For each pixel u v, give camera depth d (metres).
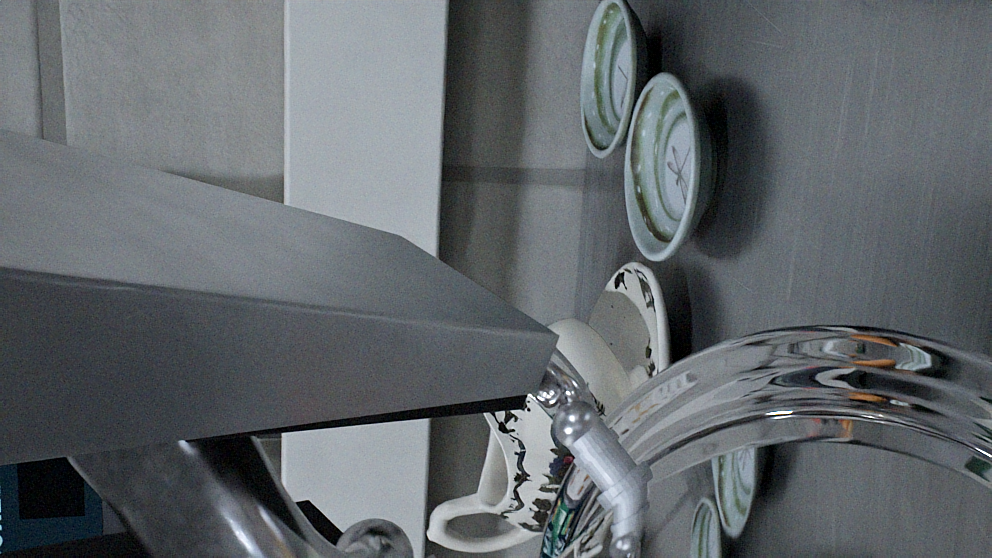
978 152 0.312
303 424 0.065
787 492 0.101
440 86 0.630
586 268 0.707
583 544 0.109
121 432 0.052
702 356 0.175
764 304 0.446
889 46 0.357
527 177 0.713
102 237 0.053
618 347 0.608
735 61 0.477
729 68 0.483
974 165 0.313
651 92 0.526
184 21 0.641
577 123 0.708
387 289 0.070
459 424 0.746
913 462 0.118
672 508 0.104
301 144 0.622
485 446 0.755
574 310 0.735
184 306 0.051
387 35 0.616
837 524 0.089
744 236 0.465
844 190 0.384
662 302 0.514
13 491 0.603
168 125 0.654
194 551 0.069
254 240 0.067
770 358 0.167
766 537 0.086
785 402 0.150
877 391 0.153
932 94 0.334
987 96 0.308
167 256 0.055
